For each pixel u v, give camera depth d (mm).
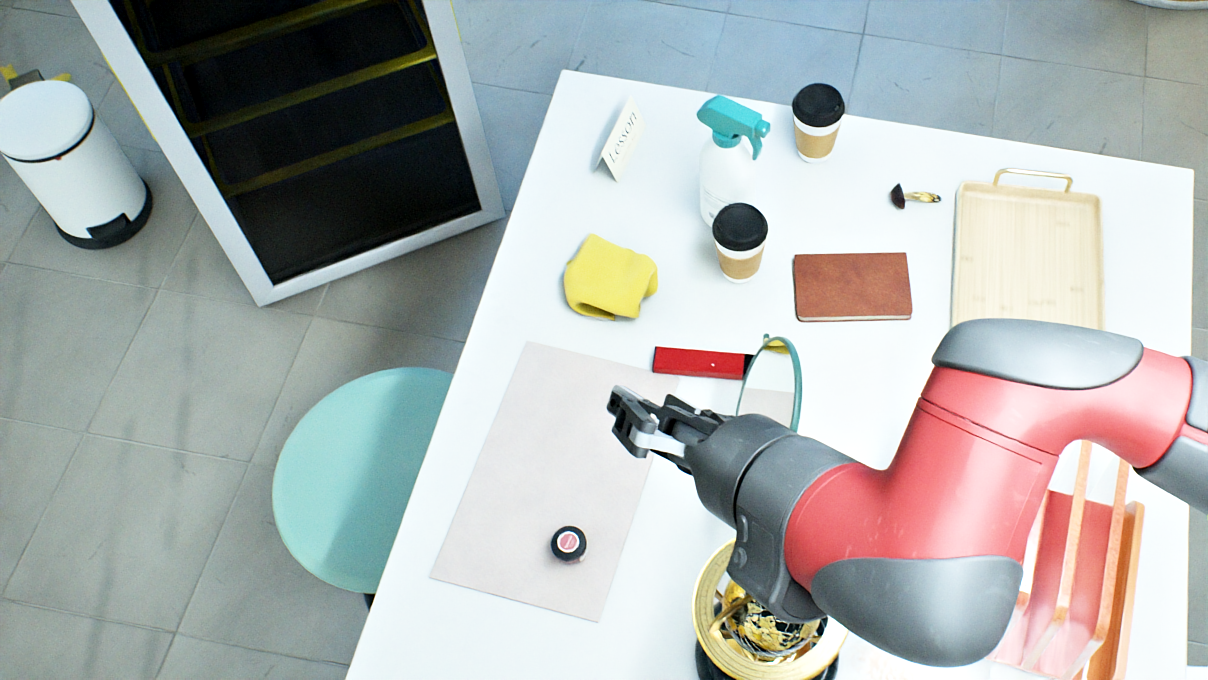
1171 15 2882
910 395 1536
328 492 1780
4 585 2173
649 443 864
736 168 1528
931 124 2712
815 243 1646
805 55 2805
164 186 2598
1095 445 1506
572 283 1571
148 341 2415
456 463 1482
